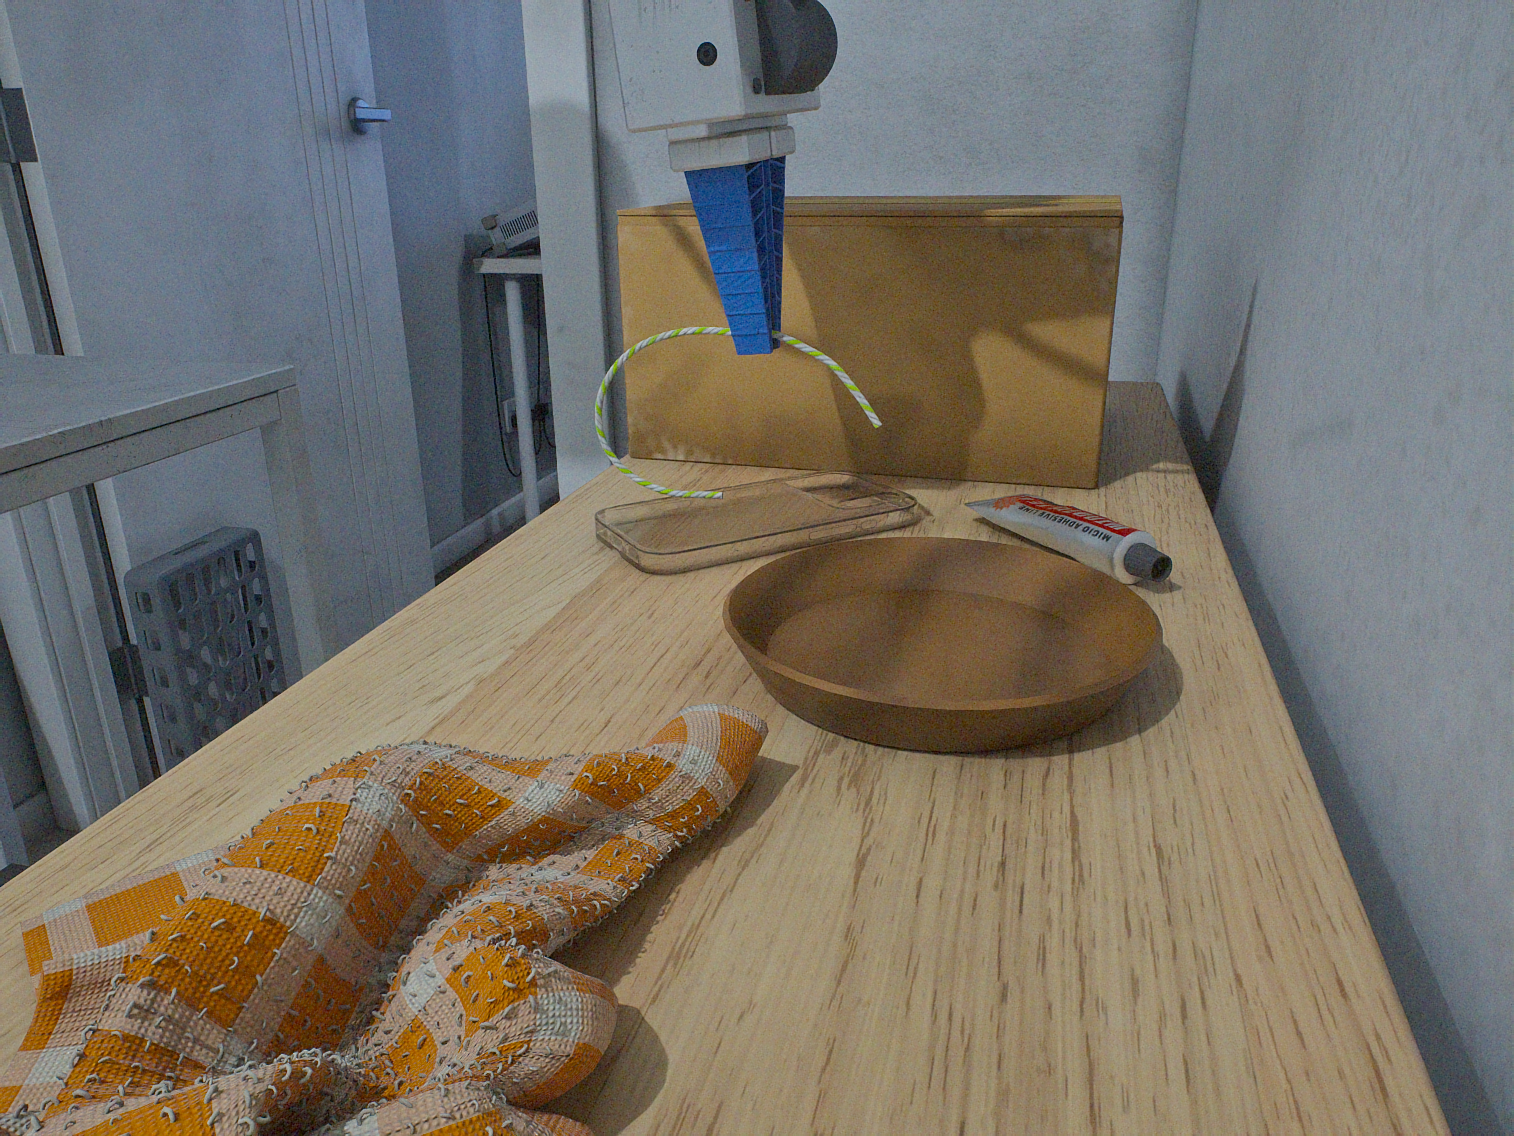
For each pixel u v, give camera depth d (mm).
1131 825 296
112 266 1597
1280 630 448
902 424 605
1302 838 289
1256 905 264
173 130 1686
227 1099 150
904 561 444
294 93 1941
